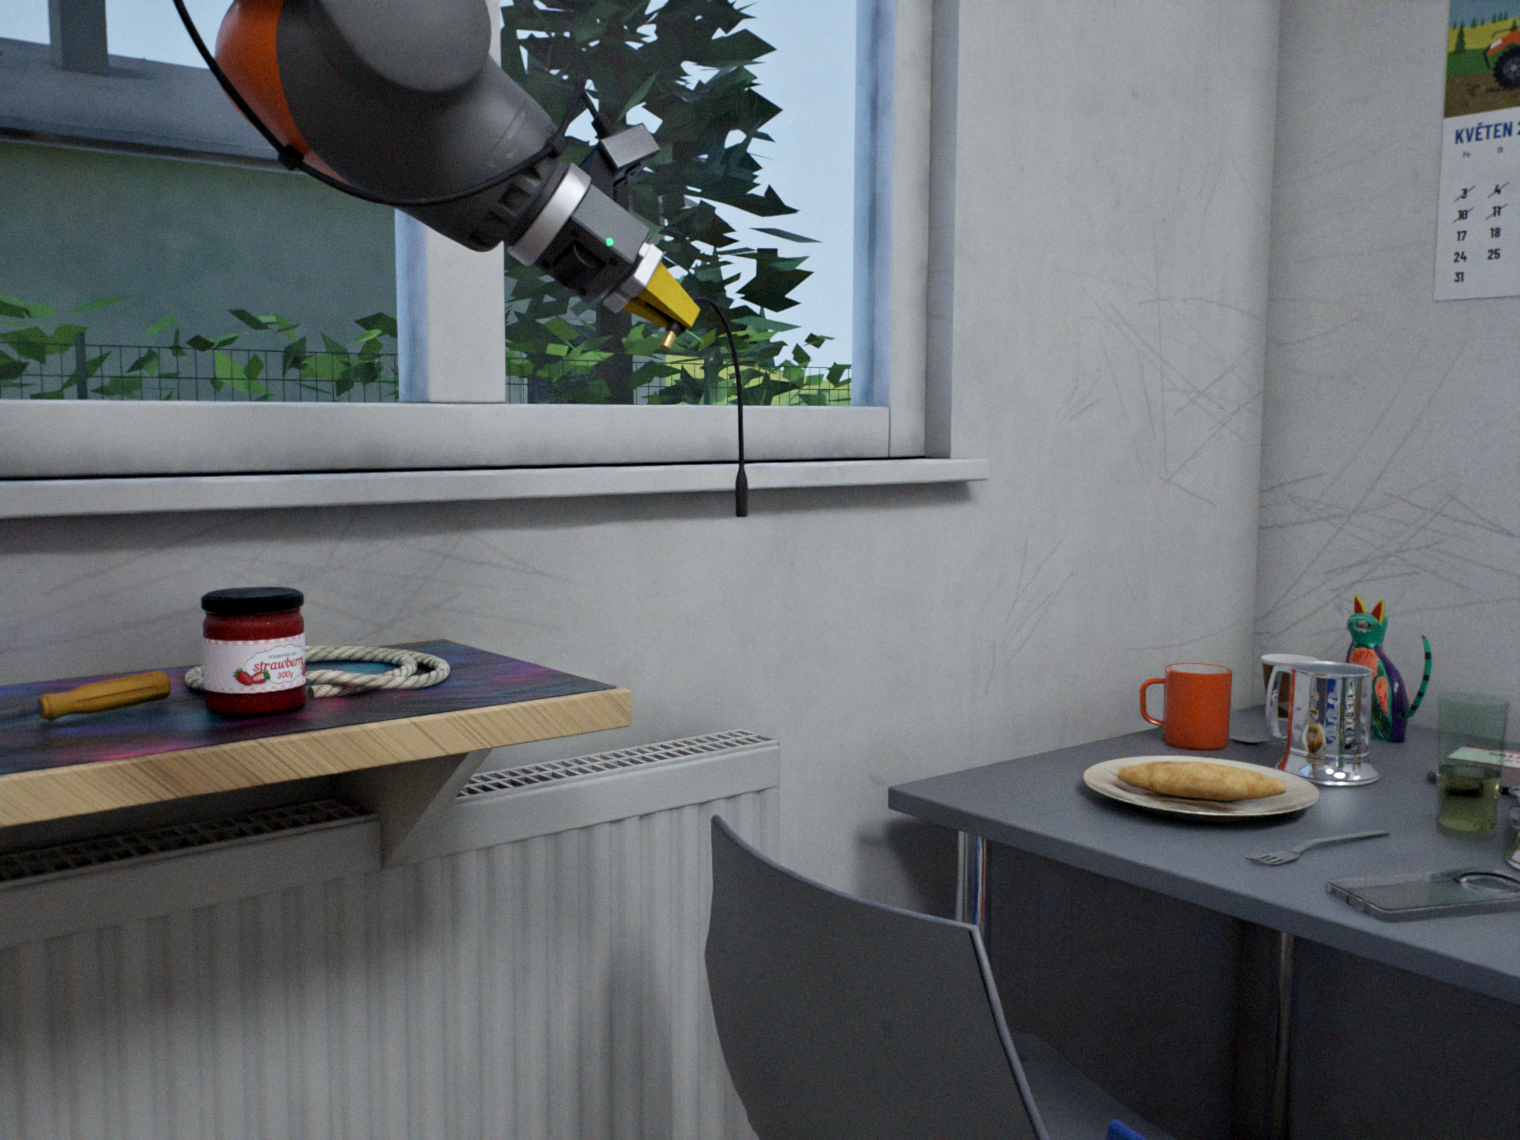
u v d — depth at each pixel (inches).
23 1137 40.00
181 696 40.25
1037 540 70.70
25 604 42.41
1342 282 77.85
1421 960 44.44
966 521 67.39
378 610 49.33
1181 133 75.12
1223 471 80.11
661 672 57.06
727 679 59.19
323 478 46.32
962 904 62.27
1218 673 69.24
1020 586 70.19
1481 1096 74.82
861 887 65.08
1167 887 51.55
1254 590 83.05
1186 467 77.91
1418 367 74.92
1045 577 71.32
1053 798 60.91
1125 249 73.06
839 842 63.98
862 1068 42.64
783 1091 46.72
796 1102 46.04
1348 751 63.36
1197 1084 83.59
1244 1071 85.68
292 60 32.12
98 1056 40.95
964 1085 39.65
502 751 52.84
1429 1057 76.83
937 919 39.35
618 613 55.54
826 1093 44.41
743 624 59.48
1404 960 44.86
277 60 32.32
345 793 47.74
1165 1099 81.67
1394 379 75.95
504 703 39.60
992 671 69.43
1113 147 71.78
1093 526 73.34
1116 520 74.48
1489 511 72.59
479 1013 48.73
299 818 45.23
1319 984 81.52
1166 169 74.60
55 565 42.82
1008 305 67.95
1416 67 74.09
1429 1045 76.78
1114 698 75.64
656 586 56.56
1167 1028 81.22
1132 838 55.28
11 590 42.14
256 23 32.54
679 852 53.55
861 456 65.00
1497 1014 73.90
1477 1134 75.11
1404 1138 78.21
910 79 64.92
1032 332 69.17
